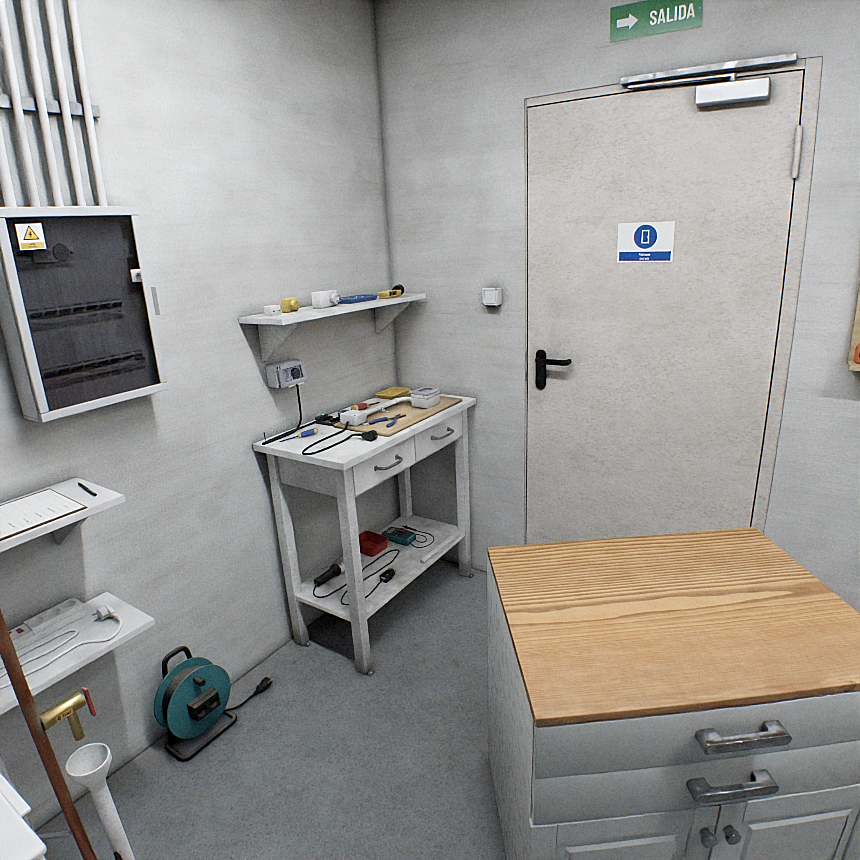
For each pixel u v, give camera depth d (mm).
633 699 1016
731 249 1904
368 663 2226
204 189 1817
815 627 1167
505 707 1372
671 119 1885
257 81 1919
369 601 2262
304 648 2384
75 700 1001
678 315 2059
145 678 1872
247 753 1875
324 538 2548
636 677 1069
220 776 1789
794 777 1076
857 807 1126
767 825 1117
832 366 1836
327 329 2386
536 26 2022
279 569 2339
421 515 3018
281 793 1726
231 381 2017
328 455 1973
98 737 1750
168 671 1947
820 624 1175
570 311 2275
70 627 1551
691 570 1404
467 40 2172
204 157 1799
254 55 1891
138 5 1541
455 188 2385
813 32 1602
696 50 1782
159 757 1862
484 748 1863
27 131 1369
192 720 1867
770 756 1052
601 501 2439
